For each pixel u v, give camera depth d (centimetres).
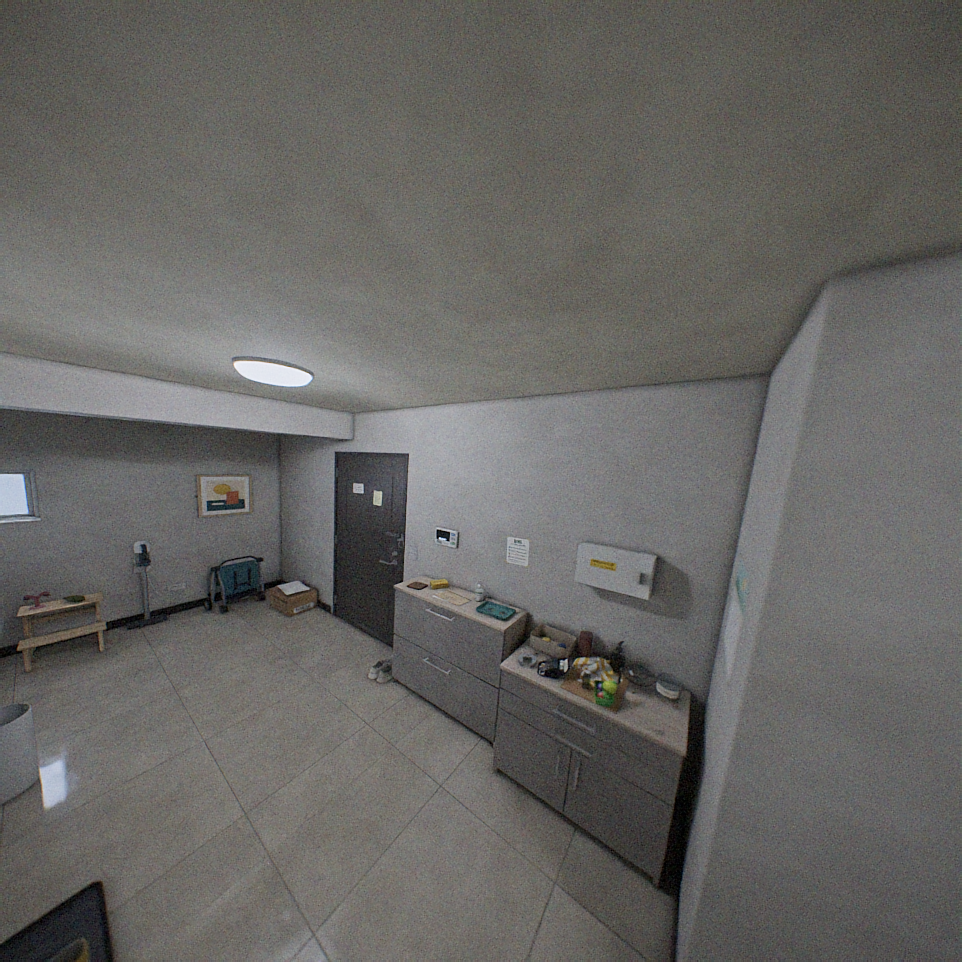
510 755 152.1
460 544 210.5
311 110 35.0
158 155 41.2
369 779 154.3
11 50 30.9
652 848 117.1
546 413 168.8
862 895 62.7
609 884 119.4
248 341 108.3
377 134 37.2
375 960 98.7
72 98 34.9
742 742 72.2
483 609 181.6
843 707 62.4
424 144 38.1
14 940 98.9
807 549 63.8
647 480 143.0
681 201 44.4
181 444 290.1
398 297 74.3
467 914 109.7
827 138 35.4
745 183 41.2
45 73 32.6
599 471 154.9
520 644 181.6
